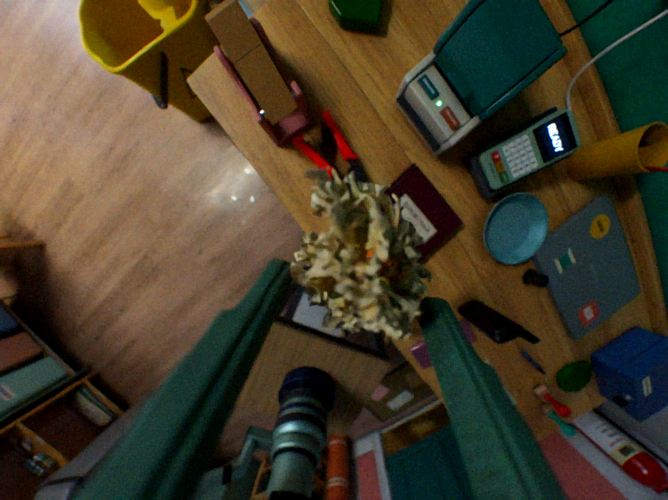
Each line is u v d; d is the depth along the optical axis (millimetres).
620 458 582
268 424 1426
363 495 1115
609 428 654
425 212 323
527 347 407
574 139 240
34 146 954
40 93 888
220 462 1552
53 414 1137
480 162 293
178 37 543
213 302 1182
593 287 355
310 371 500
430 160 319
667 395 343
